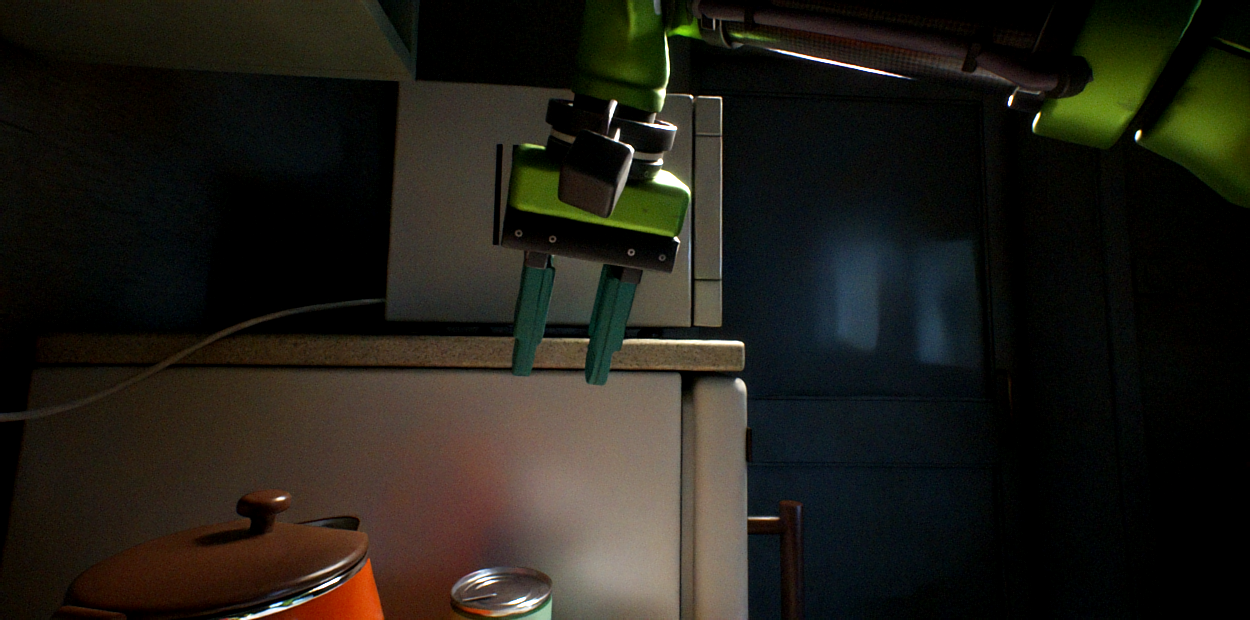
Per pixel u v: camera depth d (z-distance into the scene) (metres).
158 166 0.659
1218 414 1.457
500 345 0.522
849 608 1.631
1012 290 1.748
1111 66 0.186
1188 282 1.489
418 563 0.498
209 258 0.749
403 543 0.499
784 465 1.651
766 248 1.726
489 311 0.585
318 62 0.499
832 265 1.735
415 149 0.596
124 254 0.614
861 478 1.671
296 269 0.973
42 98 0.525
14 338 0.505
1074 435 1.541
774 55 1.725
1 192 0.482
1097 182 1.499
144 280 0.642
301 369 0.510
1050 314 1.624
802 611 0.546
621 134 0.289
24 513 0.483
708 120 0.626
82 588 0.256
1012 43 0.206
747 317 1.701
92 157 0.574
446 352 0.518
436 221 0.590
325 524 0.367
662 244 0.323
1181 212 1.507
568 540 0.509
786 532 0.554
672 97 0.625
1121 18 0.183
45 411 0.426
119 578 0.260
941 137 1.801
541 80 1.429
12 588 0.477
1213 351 1.474
